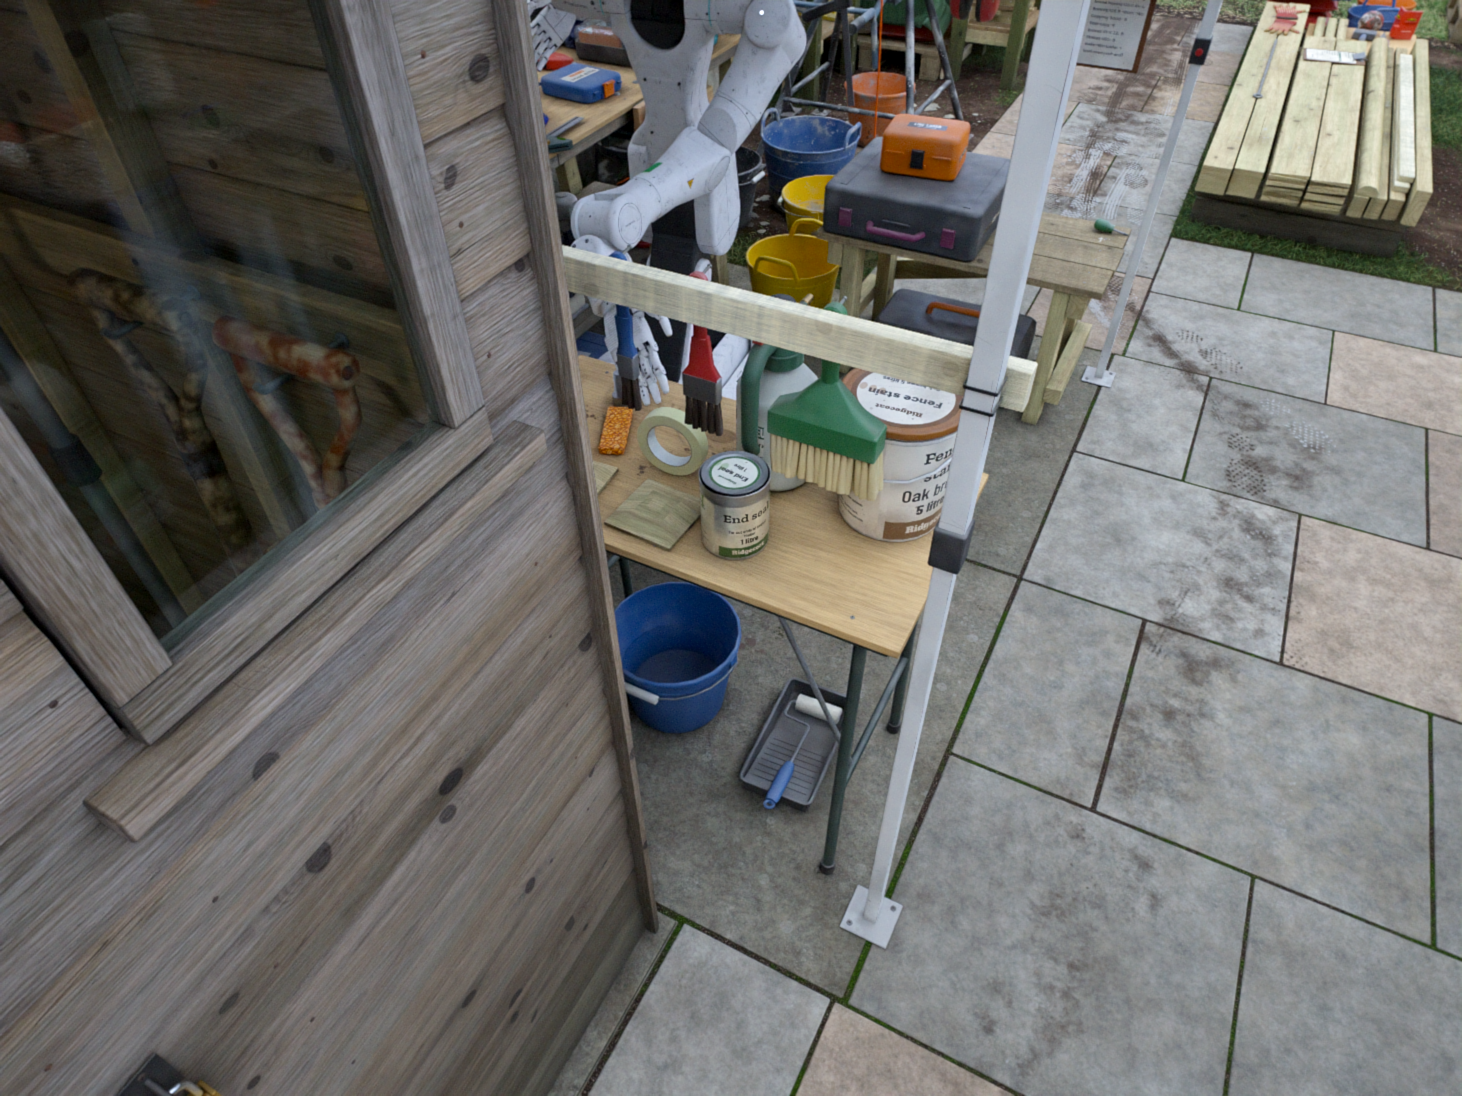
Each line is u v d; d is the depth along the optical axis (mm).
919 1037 1583
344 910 853
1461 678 2108
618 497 1498
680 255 2089
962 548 1040
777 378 1378
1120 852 1818
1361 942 1687
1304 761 1959
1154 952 1679
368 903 892
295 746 733
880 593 1339
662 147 1954
